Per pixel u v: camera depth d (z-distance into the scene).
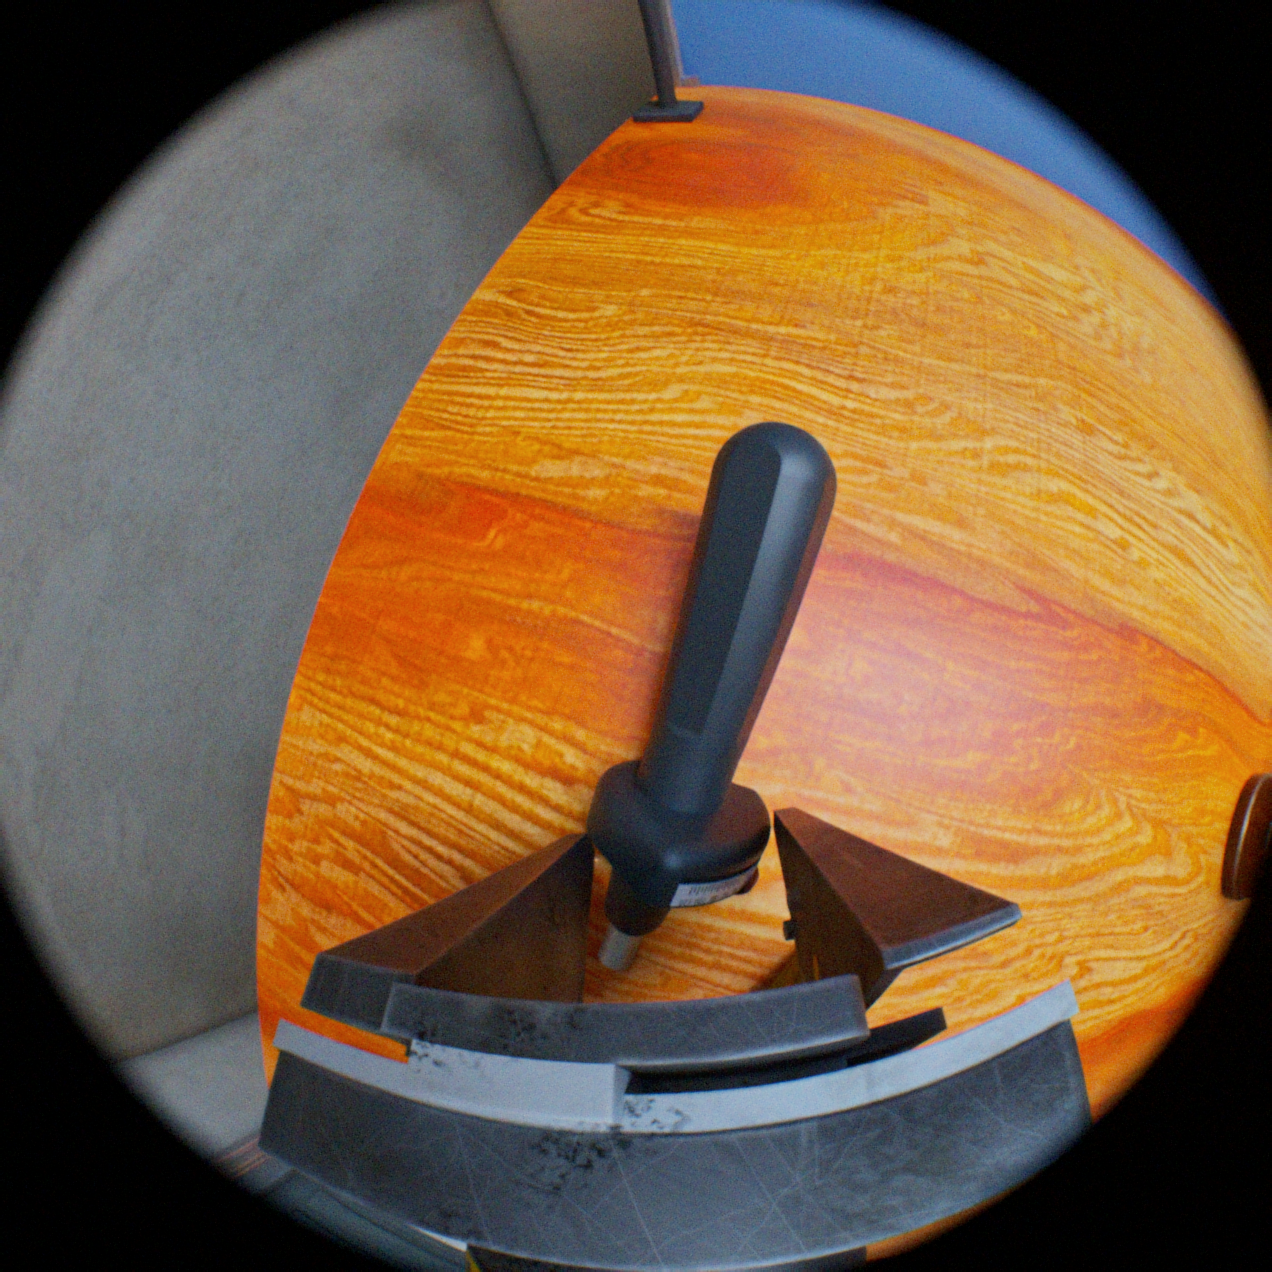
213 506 0.489
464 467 0.212
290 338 0.501
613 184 0.253
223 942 0.568
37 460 0.189
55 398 0.185
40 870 0.201
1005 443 0.172
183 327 0.325
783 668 0.172
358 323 0.610
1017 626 0.158
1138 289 0.170
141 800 0.421
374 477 0.222
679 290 0.216
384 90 0.329
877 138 0.242
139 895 0.390
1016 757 0.148
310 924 0.180
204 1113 0.250
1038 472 0.167
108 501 0.316
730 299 0.210
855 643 0.169
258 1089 0.407
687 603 0.128
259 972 0.179
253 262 0.370
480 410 0.218
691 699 0.126
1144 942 0.104
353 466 0.739
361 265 0.550
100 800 0.342
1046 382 0.174
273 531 0.614
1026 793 0.144
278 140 0.259
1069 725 0.145
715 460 0.124
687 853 0.110
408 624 0.200
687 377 0.203
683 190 0.240
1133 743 0.134
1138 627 0.143
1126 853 0.123
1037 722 0.149
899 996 0.136
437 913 0.072
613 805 0.128
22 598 0.209
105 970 0.267
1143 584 0.145
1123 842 0.125
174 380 0.350
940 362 0.185
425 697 0.192
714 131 0.263
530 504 0.202
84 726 0.321
